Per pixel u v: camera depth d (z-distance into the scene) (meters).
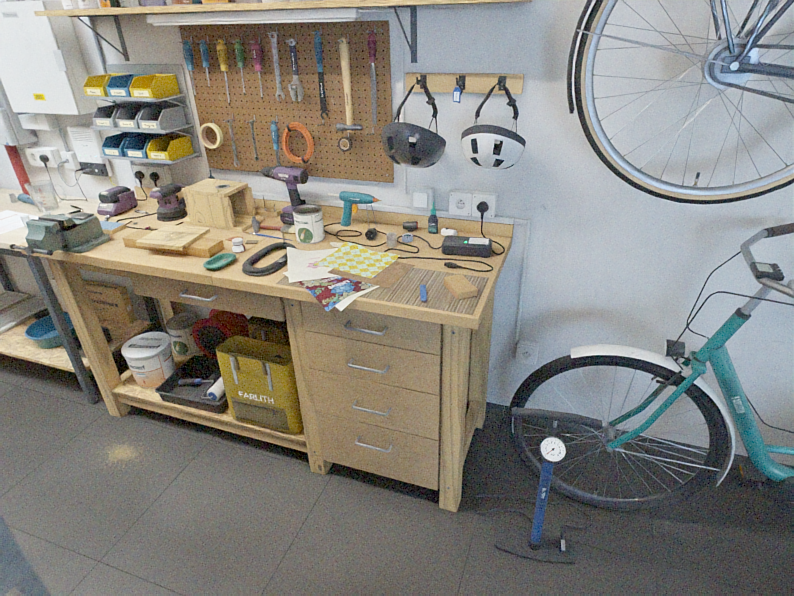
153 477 2.080
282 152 2.042
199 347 2.425
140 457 2.177
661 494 1.789
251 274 1.652
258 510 1.930
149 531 1.862
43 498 2.002
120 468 2.126
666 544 1.768
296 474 2.076
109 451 2.211
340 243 1.852
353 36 1.733
